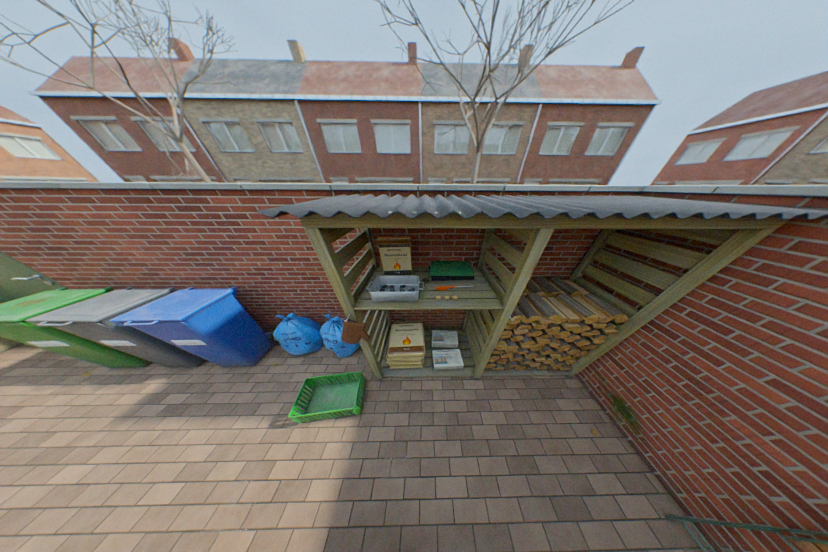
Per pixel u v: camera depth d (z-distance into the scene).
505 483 1.153
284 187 1.192
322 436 1.363
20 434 1.364
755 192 0.808
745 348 0.850
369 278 1.431
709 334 0.957
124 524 1.006
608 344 1.382
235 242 1.480
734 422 0.881
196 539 0.965
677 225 0.729
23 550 0.933
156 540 0.962
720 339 0.922
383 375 1.739
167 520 1.019
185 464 1.223
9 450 1.282
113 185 1.170
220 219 1.351
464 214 0.649
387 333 2.086
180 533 0.981
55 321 1.244
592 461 1.249
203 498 1.091
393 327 1.923
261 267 1.653
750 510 0.839
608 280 1.399
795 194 0.721
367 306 1.073
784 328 0.757
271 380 1.752
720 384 0.922
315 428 1.408
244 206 1.291
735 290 0.876
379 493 1.113
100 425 1.418
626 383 1.356
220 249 1.522
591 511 1.056
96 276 1.695
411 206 0.798
